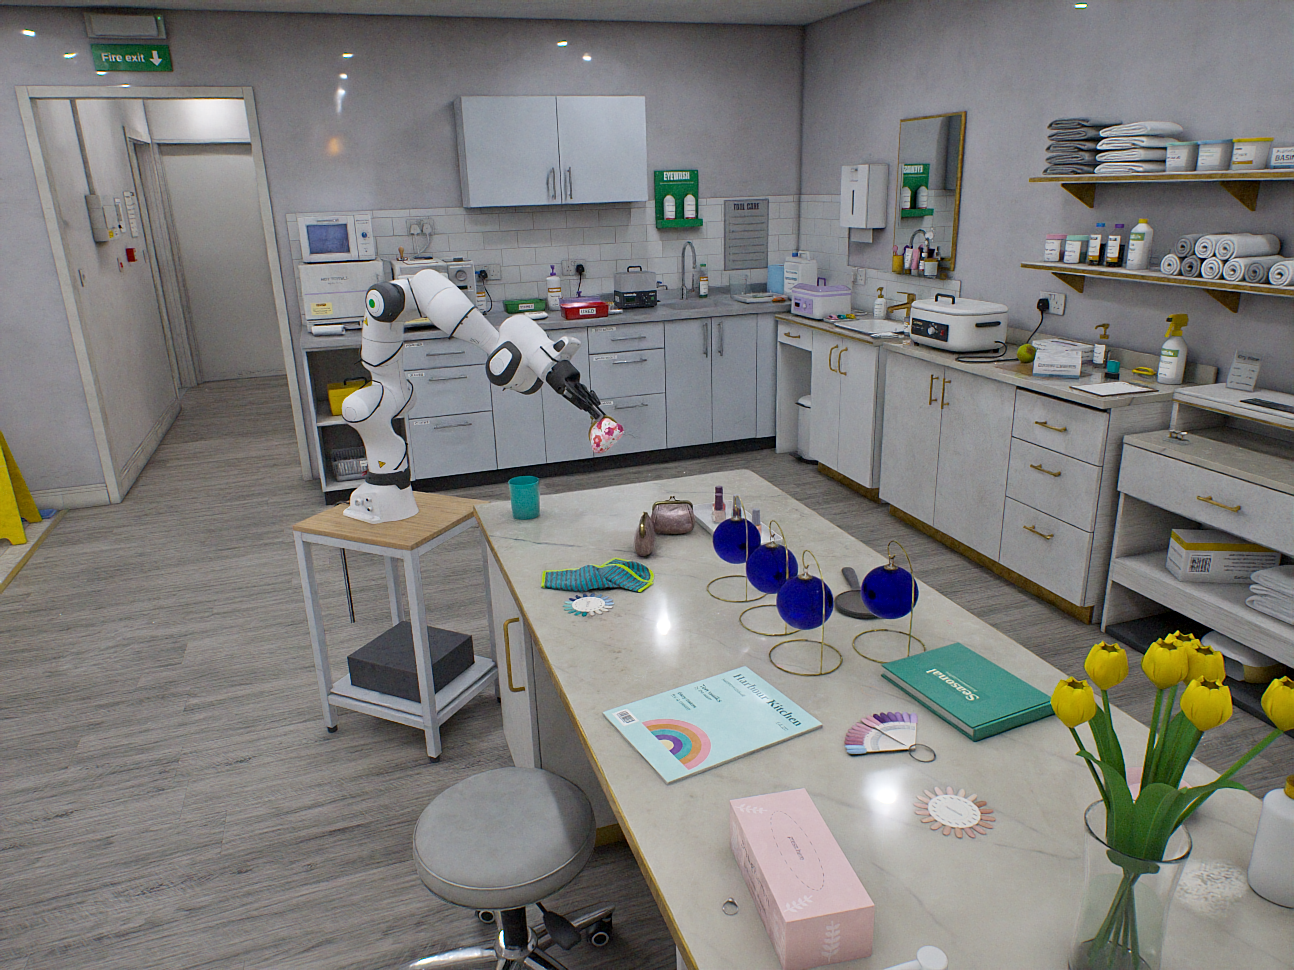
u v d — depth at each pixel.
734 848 1.142
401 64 4.853
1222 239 2.860
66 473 4.905
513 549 2.147
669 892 1.093
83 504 4.960
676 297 5.722
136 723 2.902
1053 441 3.305
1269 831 1.037
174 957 2.002
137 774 2.644
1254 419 2.781
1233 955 0.982
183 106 7.536
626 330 5.069
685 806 1.243
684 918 1.054
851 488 4.883
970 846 1.153
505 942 1.819
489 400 4.933
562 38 5.075
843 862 1.035
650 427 5.288
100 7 4.361
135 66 4.467
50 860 2.309
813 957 0.978
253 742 2.782
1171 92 3.209
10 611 3.728
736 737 1.384
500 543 2.186
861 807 1.230
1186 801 0.833
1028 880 1.095
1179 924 1.024
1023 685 1.468
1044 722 1.408
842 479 4.962
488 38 4.953
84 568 4.142
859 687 1.520
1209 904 1.051
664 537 2.192
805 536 2.171
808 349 5.009
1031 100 3.837
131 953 2.016
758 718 1.432
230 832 2.391
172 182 7.718
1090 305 3.679
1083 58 3.553
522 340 2.197
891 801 1.240
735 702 1.478
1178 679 0.828
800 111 5.645
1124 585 3.165
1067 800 1.232
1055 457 3.306
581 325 4.955
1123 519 3.148
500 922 1.904
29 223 4.524
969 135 4.229
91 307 5.045
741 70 5.452
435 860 1.638
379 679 2.732
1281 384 2.967
